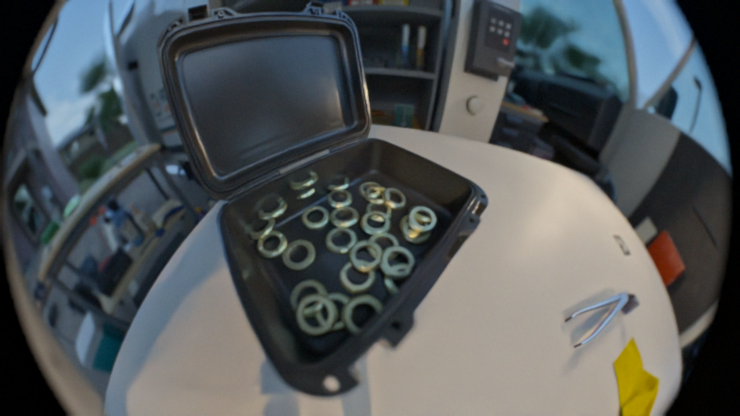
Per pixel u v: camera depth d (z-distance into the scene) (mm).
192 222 1237
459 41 448
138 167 550
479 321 134
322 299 141
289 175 203
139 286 637
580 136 640
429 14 498
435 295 161
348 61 233
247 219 183
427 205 257
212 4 374
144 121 945
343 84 251
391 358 116
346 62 234
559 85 722
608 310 81
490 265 182
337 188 256
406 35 622
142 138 796
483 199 176
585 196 305
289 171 206
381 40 954
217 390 70
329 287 165
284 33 157
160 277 136
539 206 267
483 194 182
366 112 273
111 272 377
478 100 556
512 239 210
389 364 112
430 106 791
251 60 149
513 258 186
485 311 141
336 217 239
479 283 166
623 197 345
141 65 484
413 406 82
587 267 148
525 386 70
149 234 757
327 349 117
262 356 107
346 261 189
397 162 272
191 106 121
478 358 106
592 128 521
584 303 109
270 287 152
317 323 136
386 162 290
